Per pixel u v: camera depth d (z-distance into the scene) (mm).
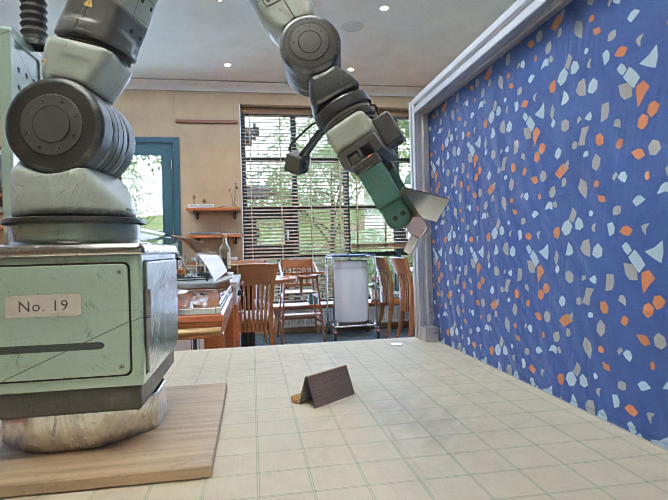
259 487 509
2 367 535
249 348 1243
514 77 882
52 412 550
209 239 5882
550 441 607
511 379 892
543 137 799
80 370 549
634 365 620
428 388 849
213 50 4954
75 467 534
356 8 4168
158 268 644
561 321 765
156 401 651
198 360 1120
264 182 6127
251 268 3815
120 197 628
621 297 639
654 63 578
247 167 6132
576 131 719
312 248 6219
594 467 534
